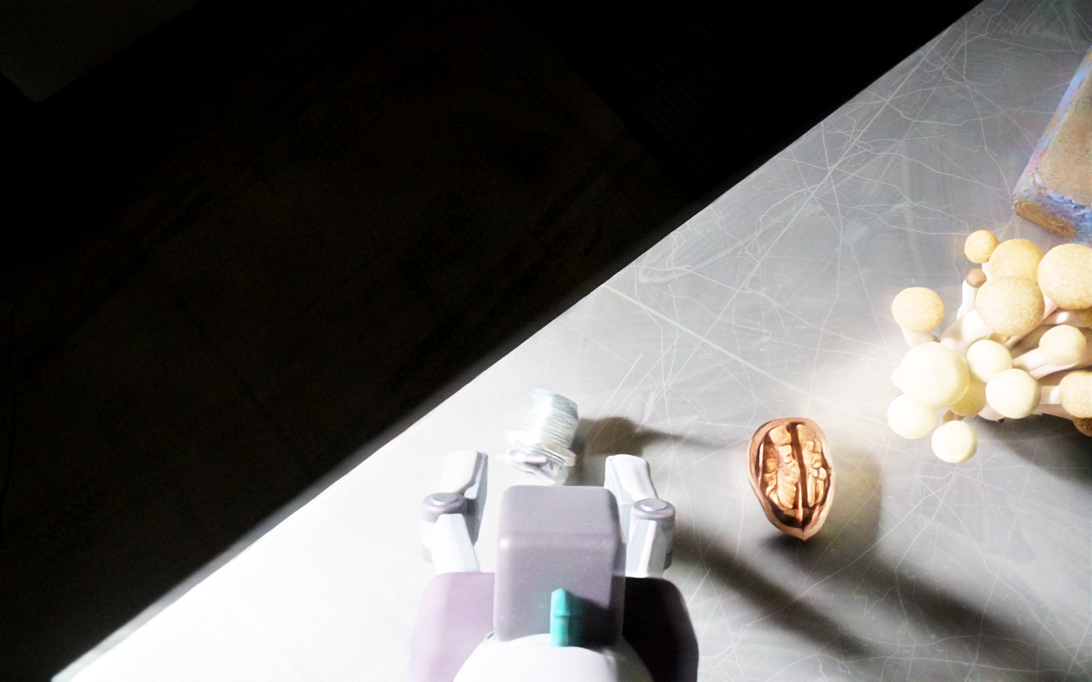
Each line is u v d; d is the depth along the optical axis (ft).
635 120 4.445
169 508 3.935
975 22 1.220
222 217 4.388
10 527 3.942
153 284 4.290
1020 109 1.174
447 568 0.685
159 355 4.170
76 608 3.815
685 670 0.539
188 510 3.928
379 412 4.030
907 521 1.012
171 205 4.424
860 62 4.477
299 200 4.398
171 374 4.137
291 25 4.739
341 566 1.026
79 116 4.610
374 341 4.141
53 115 4.628
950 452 0.825
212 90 4.631
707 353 1.087
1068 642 0.963
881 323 1.089
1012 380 0.802
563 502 0.552
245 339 4.175
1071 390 0.807
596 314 1.110
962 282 1.101
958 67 1.199
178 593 3.815
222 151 4.510
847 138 1.172
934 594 0.985
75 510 3.953
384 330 4.156
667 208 4.288
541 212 4.313
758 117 4.404
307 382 4.093
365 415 4.029
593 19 4.637
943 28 4.538
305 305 4.216
